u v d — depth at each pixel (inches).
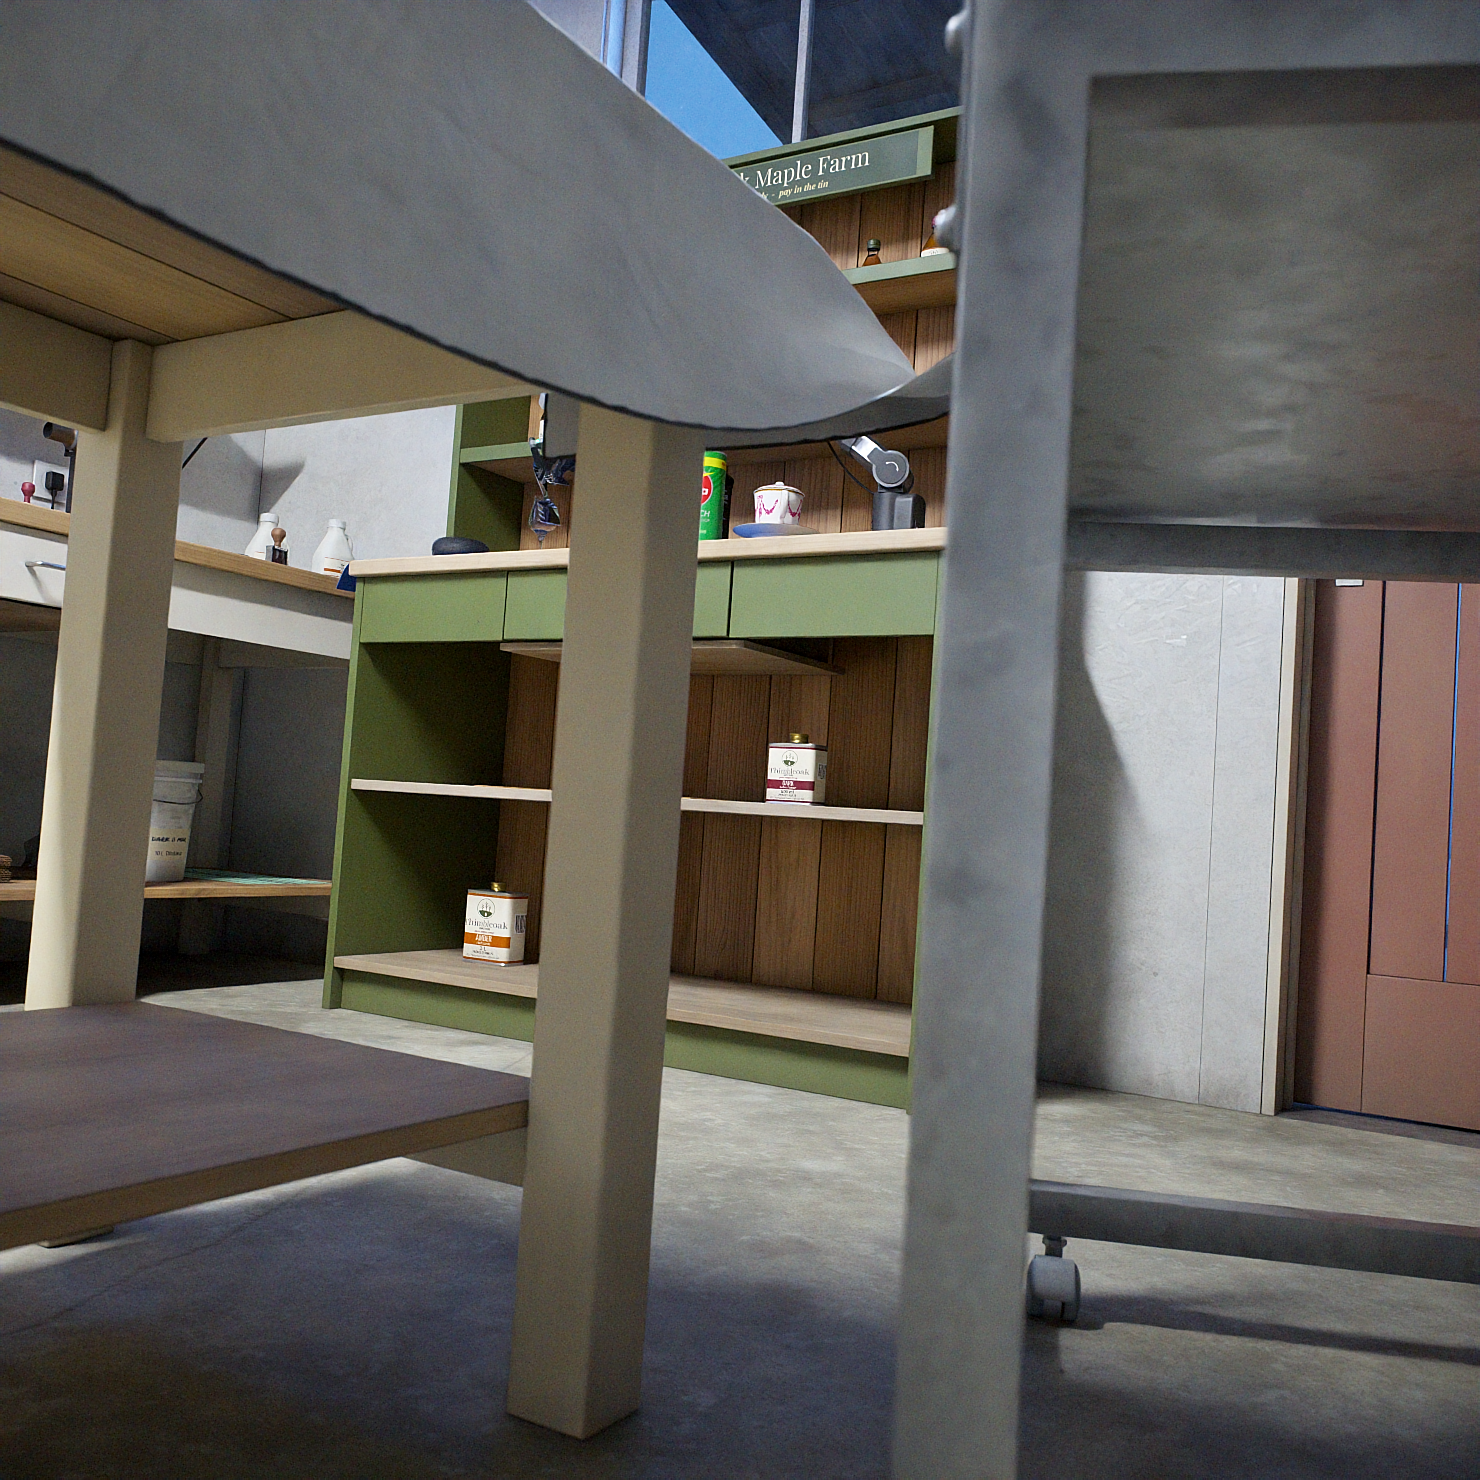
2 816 123.41
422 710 116.58
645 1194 39.50
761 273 38.73
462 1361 42.23
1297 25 18.07
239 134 24.21
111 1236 51.60
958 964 18.05
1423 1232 47.56
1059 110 18.54
